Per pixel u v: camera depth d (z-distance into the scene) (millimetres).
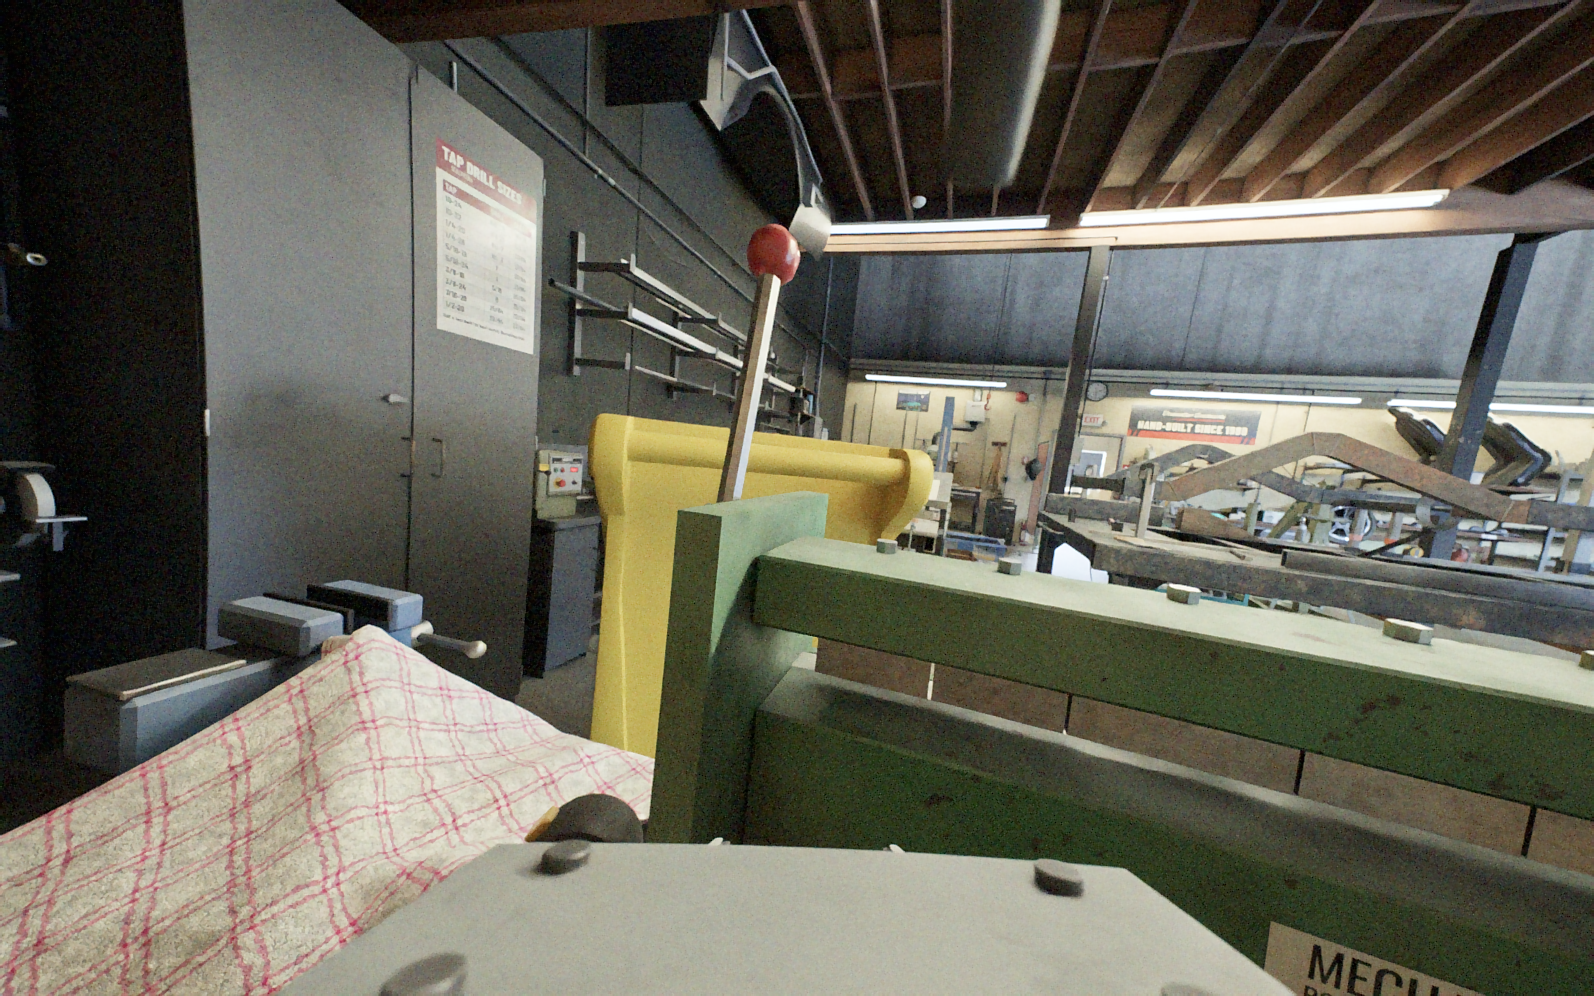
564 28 1663
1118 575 2375
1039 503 7546
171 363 1270
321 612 559
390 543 1655
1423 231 4293
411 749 480
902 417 9506
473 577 1942
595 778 522
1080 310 4952
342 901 370
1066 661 233
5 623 1421
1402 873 249
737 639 271
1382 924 235
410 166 1587
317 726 459
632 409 3607
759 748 314
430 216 1651
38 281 1372
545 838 365
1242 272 10843
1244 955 250
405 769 463
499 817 462
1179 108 3823
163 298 1259
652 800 254
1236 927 250
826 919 58
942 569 288
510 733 569
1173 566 2297
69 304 1349
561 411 2994
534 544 2459
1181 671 221
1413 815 249
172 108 1201
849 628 261
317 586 628
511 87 2502
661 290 3287
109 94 1250
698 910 59
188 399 1264
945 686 304
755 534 276
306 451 1430
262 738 450
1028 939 57
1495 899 243
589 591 2710
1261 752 263
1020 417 8934
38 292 1376
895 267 12754
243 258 1281
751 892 63
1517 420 7291
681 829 250
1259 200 4545
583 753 541
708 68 2744
